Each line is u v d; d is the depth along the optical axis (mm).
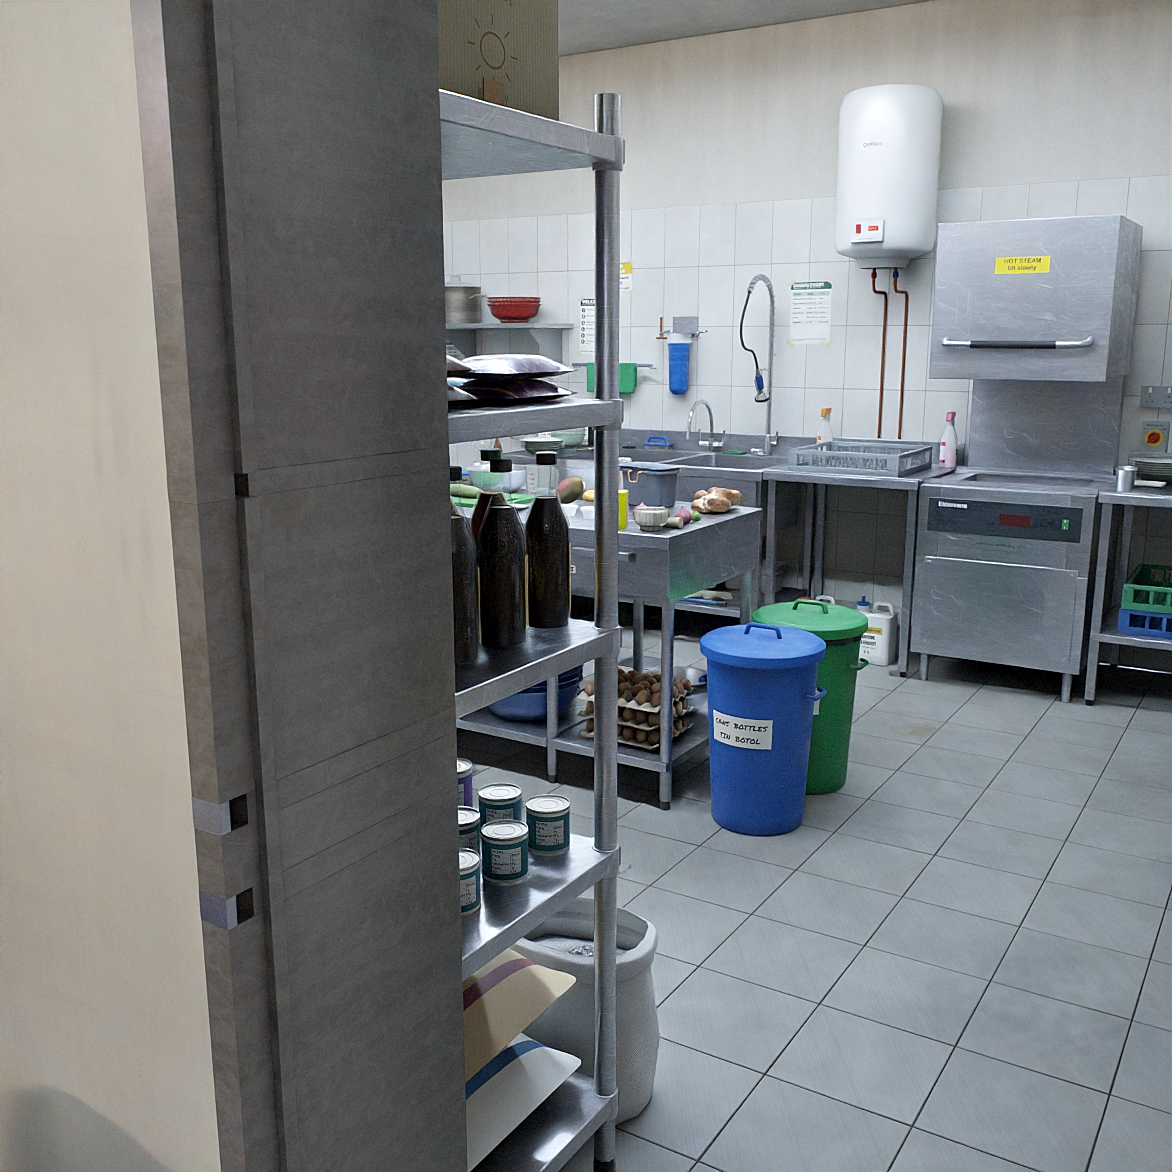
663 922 2973
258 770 1156
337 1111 1328
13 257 1147
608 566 1838
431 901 1433
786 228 5709
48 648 1236
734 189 5819
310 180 1136
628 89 6025
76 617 1200
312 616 1205
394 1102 1416
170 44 987
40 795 1296
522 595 1747
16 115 1105
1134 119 4842
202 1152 1254
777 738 3399
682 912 3024
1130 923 2965
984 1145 2154
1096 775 3960
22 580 1239
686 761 4095
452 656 1413
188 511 1073
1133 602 4591
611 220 1727
